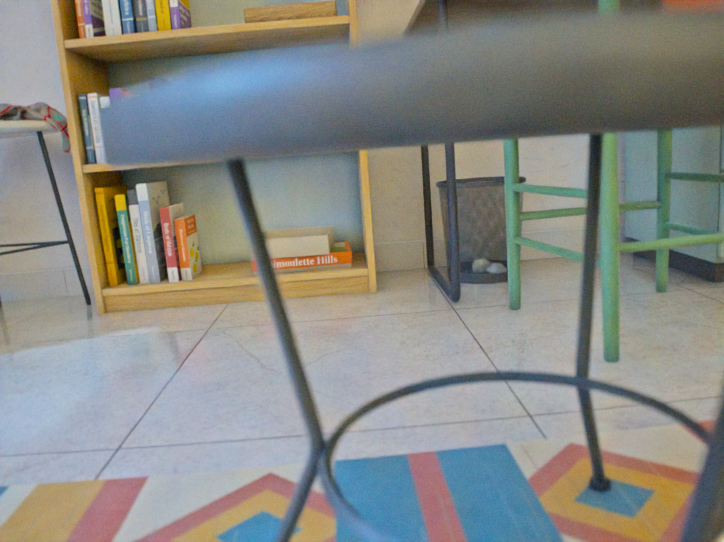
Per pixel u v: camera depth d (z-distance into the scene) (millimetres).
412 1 1804
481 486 674
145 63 1796
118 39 1514
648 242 1000
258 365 1147
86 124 1579
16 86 1814
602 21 147
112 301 1661
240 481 724
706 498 284
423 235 1952
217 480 729
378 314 1443
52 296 1942
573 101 152
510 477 687
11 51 1792
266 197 1890
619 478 664
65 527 647
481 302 1480
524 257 1967
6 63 1799
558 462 710
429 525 611
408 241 1946
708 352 1028
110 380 1120
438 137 167
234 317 1516
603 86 150
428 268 1878
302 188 1889
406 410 899
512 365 1047
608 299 1003
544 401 891
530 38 151
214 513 659
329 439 476
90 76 1669
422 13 1446
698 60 146
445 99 160
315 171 1879
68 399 1037
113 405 998
